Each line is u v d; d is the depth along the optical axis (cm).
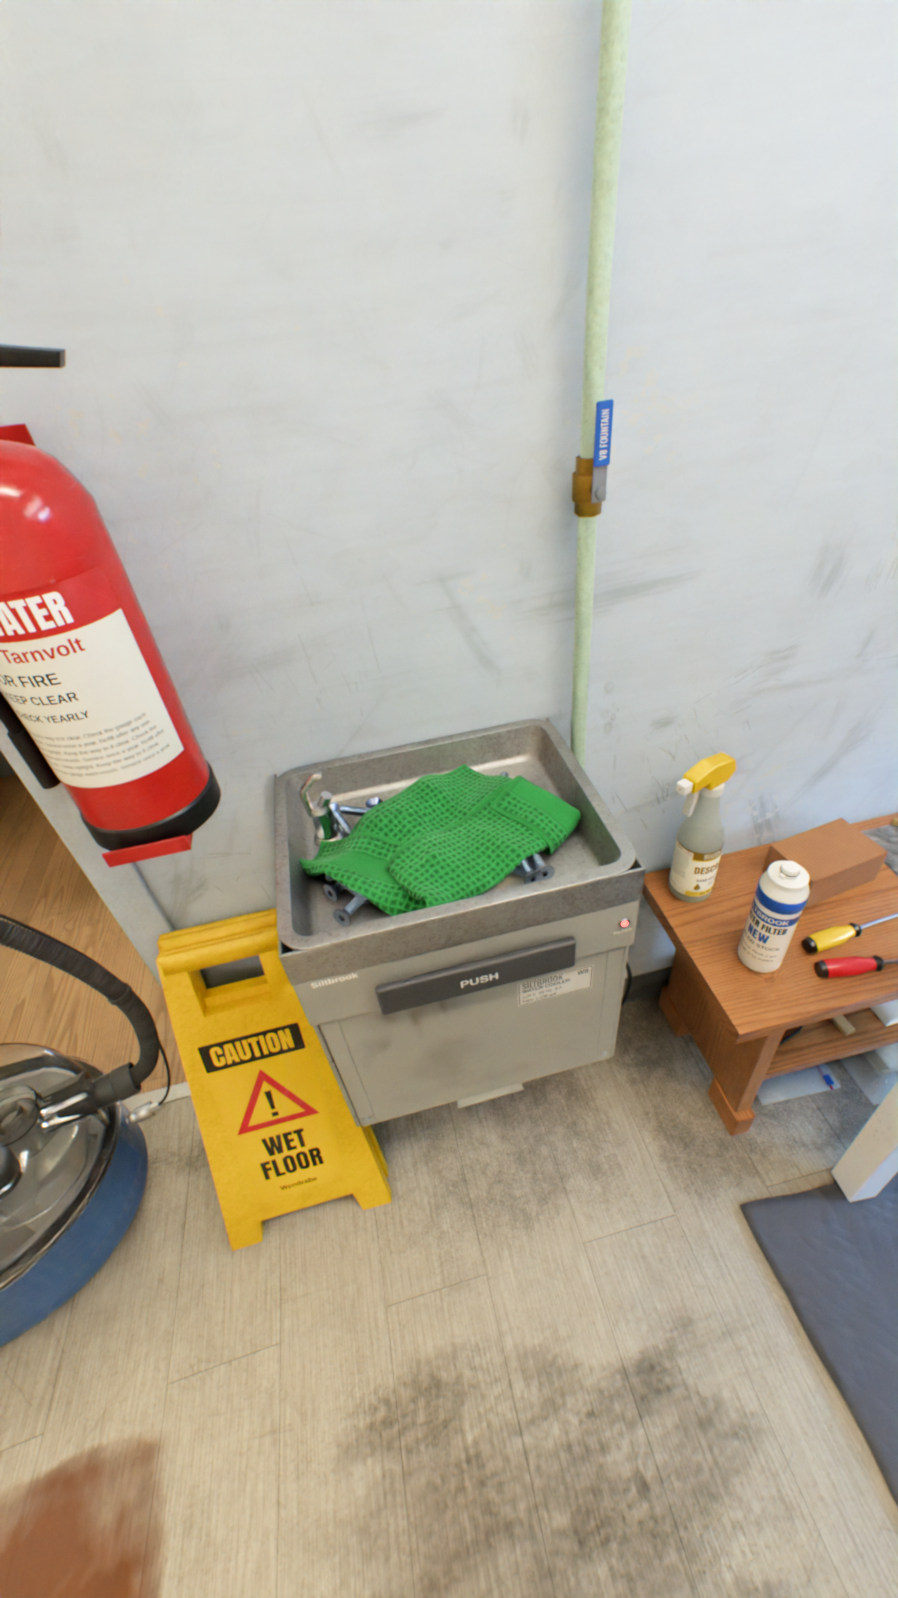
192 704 80.4
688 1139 127.2
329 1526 94.2
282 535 70.7
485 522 74.9
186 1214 124.9
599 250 58.7
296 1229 121.2
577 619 81.8
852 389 75.5
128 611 60.5
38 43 48.3
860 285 69.2
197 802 72.8
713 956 105.9
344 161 54.5
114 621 58.9
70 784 66.4
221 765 86.8
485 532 75.7
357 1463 98.2
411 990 70.4
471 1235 118.0
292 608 75.9
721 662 95.6
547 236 60.3
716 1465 95.3
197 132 51.9
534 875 73.2
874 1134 104.7
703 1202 118.9
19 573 52.3
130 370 59.2
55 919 187.1
